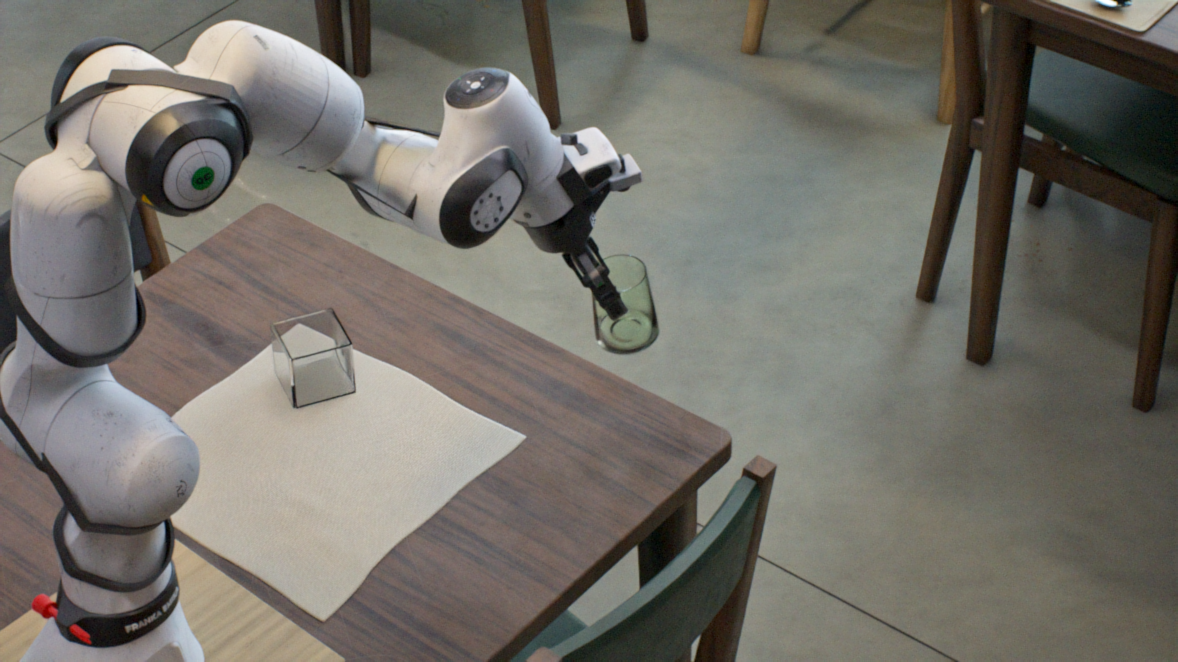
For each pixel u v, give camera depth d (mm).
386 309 2942
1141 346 3768
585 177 2443
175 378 2857
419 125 4601
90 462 2183
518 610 2520
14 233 2104
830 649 3458
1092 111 3714
